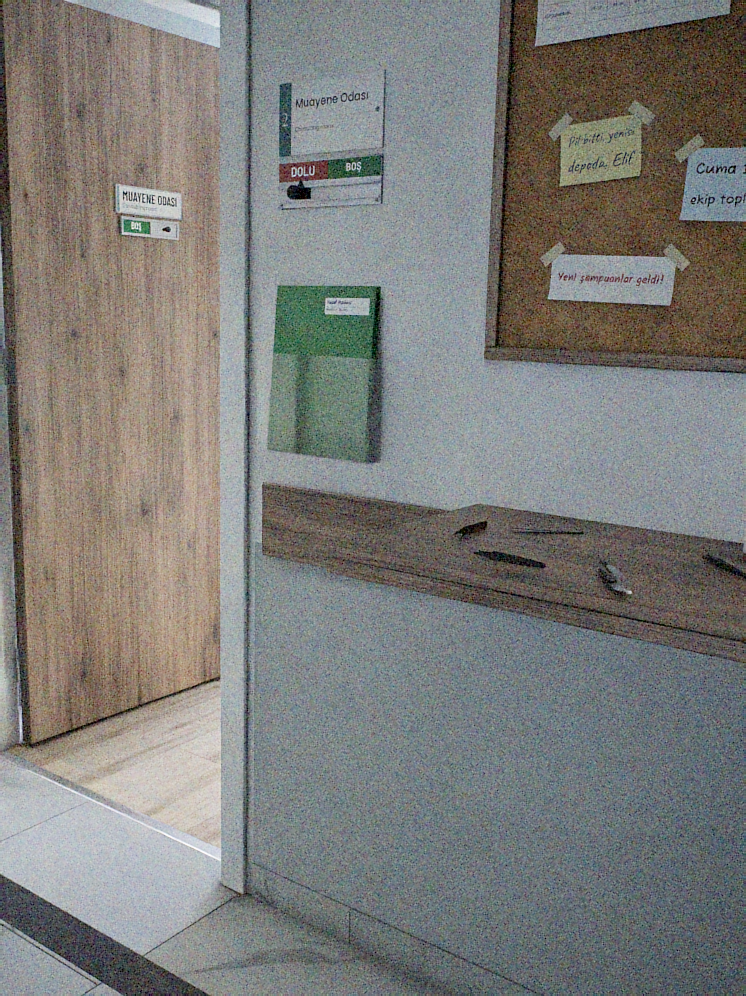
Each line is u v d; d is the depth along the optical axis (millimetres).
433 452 1769
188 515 3274
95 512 2979
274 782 2111
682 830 1584
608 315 1537
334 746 1998
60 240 2766
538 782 1729
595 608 1165
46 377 2787
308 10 1804
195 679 3397
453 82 1652
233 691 2131
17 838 2407
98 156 2827
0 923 2077
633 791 1625
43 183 2702
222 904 2164
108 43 2804
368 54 1742
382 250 1778
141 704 3221
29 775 2732
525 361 1624
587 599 1169
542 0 1533
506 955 1816
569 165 1542
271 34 1861
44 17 2641
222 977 1925
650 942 1642
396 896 1953
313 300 1871
